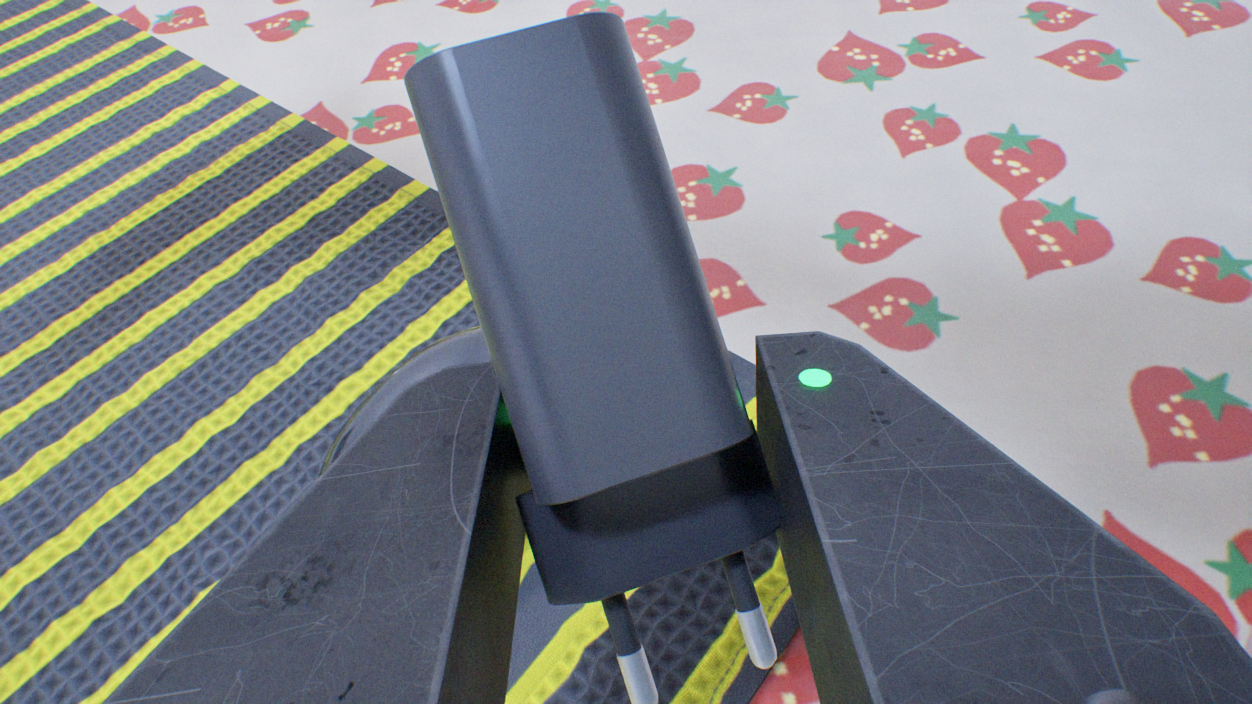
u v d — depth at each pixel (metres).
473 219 0.094
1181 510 0.218
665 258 0.096
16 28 0.450
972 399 0.246
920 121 0.334
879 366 0.113
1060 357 0.253
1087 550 0.081
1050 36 0.366
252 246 0.315
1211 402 0.238
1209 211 0.288
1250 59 0.343
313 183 0.337
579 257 0.095
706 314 0.098
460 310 0.284
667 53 0.383
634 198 0.096
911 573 0.080
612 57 0.097
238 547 0.231
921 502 0.089
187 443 0.256
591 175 0.095
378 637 0.079
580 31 0.096
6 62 0.426
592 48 0.096
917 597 0.078
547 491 0.095
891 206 0.303
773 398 0.110
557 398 0.094
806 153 0.327
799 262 0.289
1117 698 0.061
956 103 0.340
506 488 0.114
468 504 0.095
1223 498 0.219
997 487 0.090
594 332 0.095
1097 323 0.260
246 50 0.418
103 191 0.346
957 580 0.079
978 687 0.069
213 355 0.280
